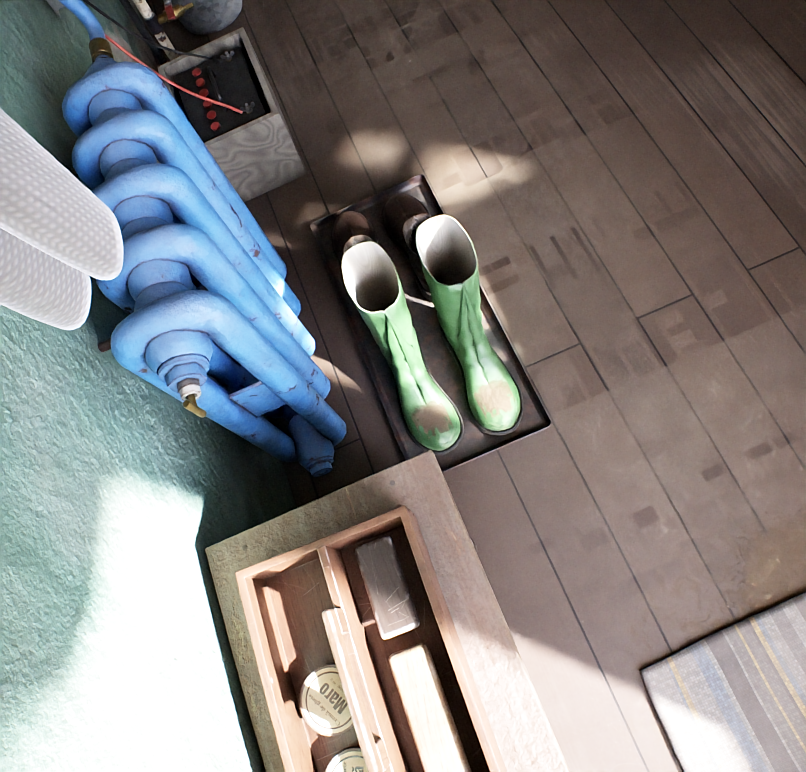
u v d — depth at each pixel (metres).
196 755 0.571
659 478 1.175
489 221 1.426
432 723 0.617
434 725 0.616
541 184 1.434
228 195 1.025
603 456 1.206
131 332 0.638
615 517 1.166
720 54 1.472
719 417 1.193
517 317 1.334
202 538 0.788
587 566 1.146
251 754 0.671
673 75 1.474
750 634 1.055
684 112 1.434
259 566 0.676
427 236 1.049
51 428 0.572
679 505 1.153
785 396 1.184
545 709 1.079
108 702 0.487
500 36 1.605
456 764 0.601
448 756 0.605
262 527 0.762
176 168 0.734
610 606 1.117
